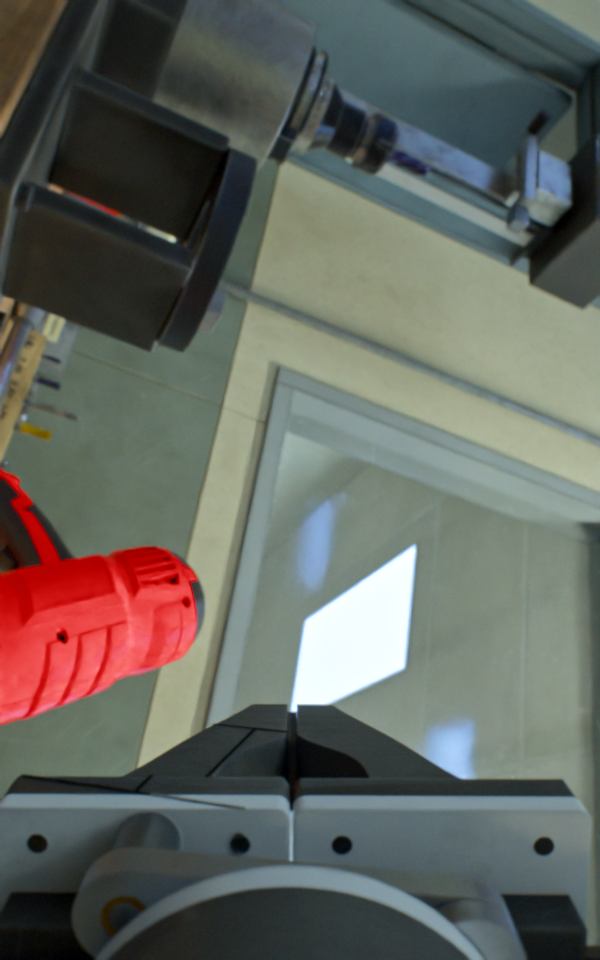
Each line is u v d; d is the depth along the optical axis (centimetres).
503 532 314.6
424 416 157.2
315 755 17.3
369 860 12.4
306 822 12.3
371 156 74.7
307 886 9.6
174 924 9.4
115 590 44.6
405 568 377.8
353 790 12.9
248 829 12.3
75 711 111.0
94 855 12.3
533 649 274.5
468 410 162.5
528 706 267.2
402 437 154.6
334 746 17.1
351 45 244.0
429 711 321.2
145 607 46.1
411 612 359.9
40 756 107.1
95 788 12.8
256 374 145.4
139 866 10.6
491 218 138.0
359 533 444.7
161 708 115.7
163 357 139.1
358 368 155.4
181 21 65.0
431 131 264.0
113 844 12.3
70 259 56.3
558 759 245.8
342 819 12.3
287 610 508.8
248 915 9.1
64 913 11.9
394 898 9.8
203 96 67.7
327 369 152.3
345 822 12.3
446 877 10.9
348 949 8.6
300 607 490.6
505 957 10.2
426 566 362.5
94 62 66.2
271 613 536.4
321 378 150.9
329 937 8.7
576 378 179.2
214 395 140.1
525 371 173.6
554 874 12.4
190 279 56.7
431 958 9.0
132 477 128.0
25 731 107.5
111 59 65.8
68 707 110.8
